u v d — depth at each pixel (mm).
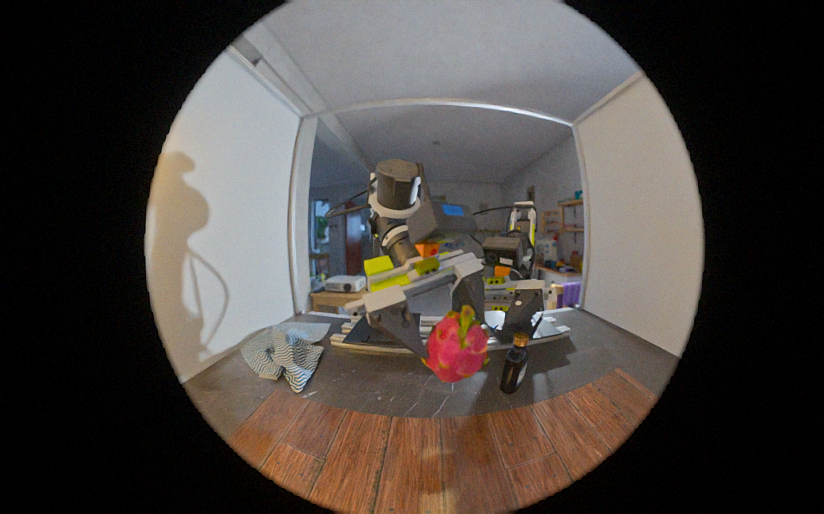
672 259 215
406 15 509
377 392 308
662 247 260
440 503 76
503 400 273
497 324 530
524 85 1019
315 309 1254
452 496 88
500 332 495
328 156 2359
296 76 767
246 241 420
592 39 306
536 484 72
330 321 624
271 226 534
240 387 203
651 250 308
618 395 163
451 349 144
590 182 586
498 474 115
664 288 239
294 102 878
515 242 273
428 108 1467
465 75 1023
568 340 435
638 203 354
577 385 252
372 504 66
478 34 629
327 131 1445
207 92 131
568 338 446
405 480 119
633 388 150
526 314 212
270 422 159
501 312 642
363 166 2444
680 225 178
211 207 279
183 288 182
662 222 256
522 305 214
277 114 462
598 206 557
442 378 164
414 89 1204
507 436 185
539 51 640
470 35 647
